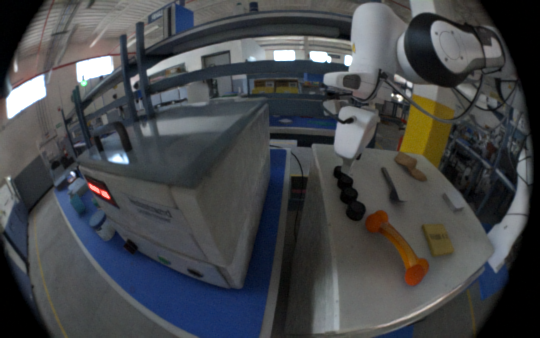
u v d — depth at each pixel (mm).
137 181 119
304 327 229
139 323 493
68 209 341
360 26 150
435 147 463
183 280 243
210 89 4496
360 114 186
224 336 155
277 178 539
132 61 797
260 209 365
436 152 472
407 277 117
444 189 254
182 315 178
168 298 202
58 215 1056
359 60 183
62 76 1461
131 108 973
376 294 127
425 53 76
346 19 514
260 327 173
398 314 87
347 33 706
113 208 182
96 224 250
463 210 166
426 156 503
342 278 162
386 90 179
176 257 184
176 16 643
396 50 145
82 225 298
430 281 99
